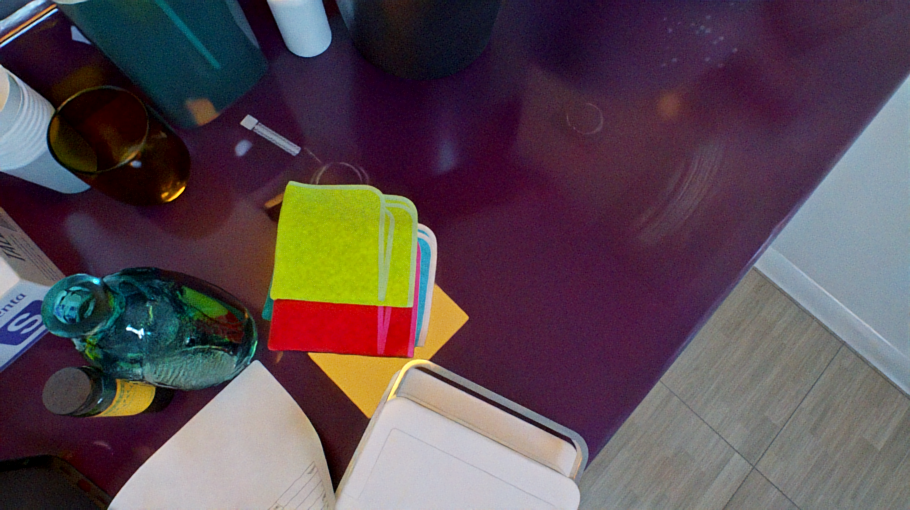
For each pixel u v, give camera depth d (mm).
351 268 414
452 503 334
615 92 498
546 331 429
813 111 501
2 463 340
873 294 1212
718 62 513
